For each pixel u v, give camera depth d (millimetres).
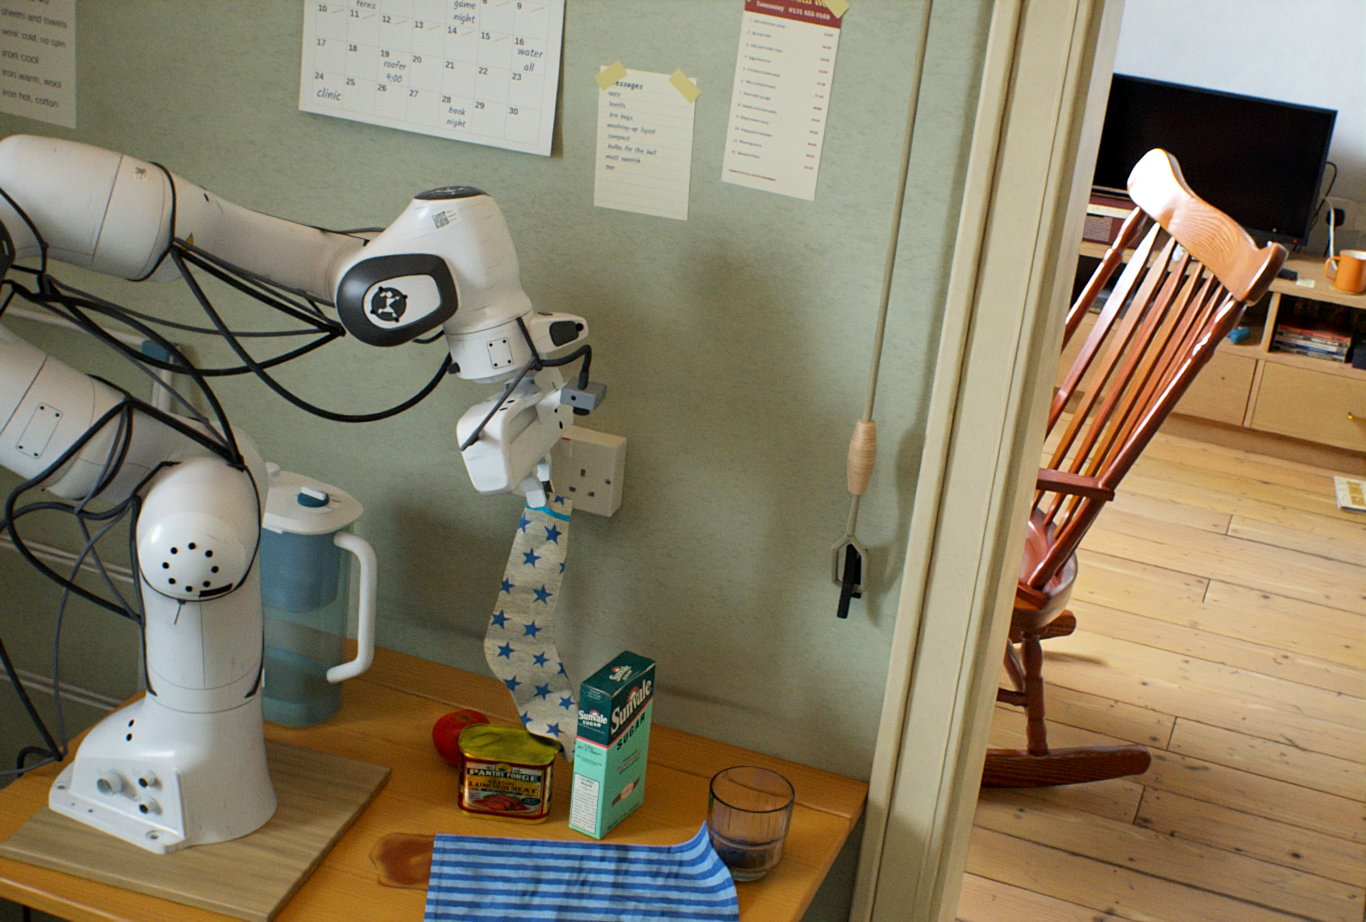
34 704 2570
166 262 1735
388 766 2088
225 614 1805
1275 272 3154
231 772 1896
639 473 2127
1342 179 5426
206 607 1776
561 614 2226
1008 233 1872
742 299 2012
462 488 2214
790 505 2075
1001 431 1942
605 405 2112
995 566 2015
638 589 2178
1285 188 5310
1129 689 4019
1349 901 3377
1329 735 3923
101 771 1913
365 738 2135
